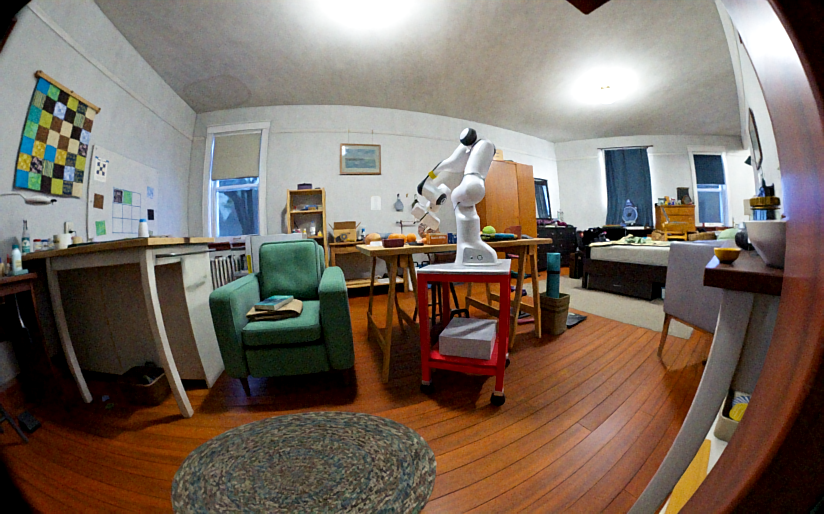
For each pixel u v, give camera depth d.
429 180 1.363
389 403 1.002
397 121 3.519
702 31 0.821
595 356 1.195
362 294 3.189
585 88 2.556
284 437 0.707
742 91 0.914
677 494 0.193
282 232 3.018
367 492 0.514
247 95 2.376
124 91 0.910
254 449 0.606
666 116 2.656
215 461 0.487
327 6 1.348
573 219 4.820
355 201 3.375
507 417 0.850
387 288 3.521
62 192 0.497
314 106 3.032
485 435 0.763
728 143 2.392
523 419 0.821
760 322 0.100
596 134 4.075
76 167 0.595
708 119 2.204
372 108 3.357
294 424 0.794
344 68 2.311
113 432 0.341
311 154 3.090
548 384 1.032
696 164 2.998
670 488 0.135
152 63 1.114
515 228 1.497
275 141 2.876
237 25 1.235
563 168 4.816
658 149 3.482
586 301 2.233
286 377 1.160
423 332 1.035
